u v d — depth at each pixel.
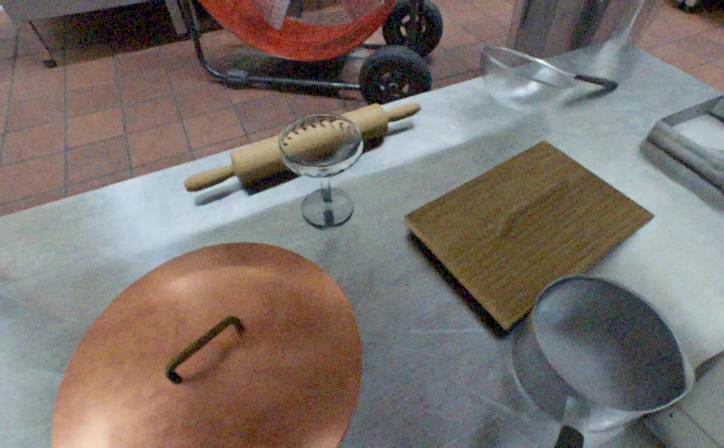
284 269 0.524
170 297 0.492
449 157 0.682
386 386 0.442
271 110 1.236
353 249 0.560
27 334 0.480
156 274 0.525
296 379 0.429
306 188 0.635
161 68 1.397
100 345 0.459
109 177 1.049
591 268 0.539
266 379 0.426
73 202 0.617
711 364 0.406
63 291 0.517
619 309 0.447
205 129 1.177
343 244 0.566
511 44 1.222
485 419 0.420
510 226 0.550
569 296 0.467
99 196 0.625
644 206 0.611
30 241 0.569
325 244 0.566
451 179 0.648
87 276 0.532
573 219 0.558
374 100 1.171
